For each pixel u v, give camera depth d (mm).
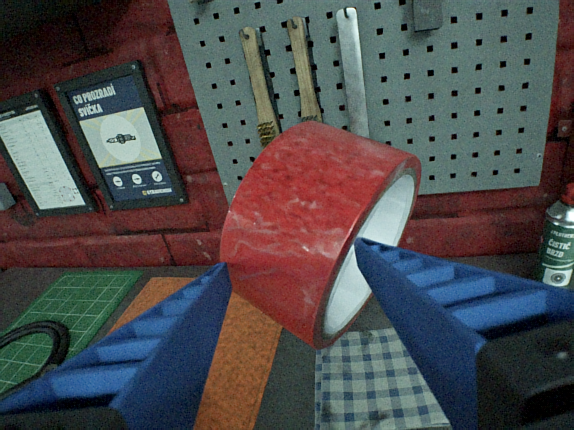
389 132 610
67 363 72
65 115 764
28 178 874
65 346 685
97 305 814
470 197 675
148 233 918
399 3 525
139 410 58
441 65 536
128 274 910
